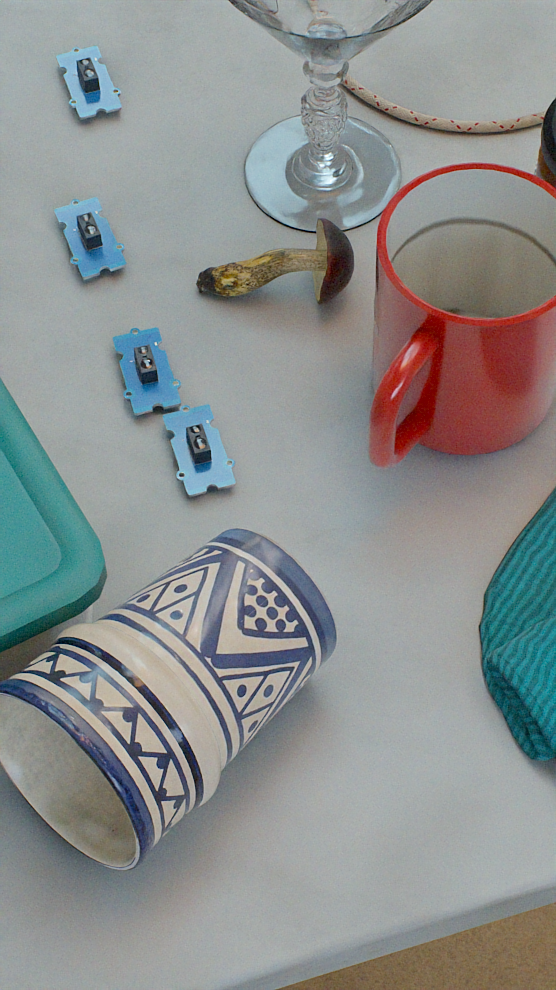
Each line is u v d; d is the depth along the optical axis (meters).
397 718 0.762
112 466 0.823
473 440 0.810
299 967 0.716
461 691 0.768
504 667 0.752
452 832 0.738
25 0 0.964
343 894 0.725
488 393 0.781
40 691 0.679
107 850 0.719
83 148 0.914
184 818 0.741
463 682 0.770
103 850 0.720
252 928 0.718
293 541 0.804
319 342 0.856
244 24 0.955
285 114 0.925
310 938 0.716
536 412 0.813
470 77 0.937
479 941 1.480
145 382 0.836
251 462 0.824
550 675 0.749
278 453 0.826
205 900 0.724
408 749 0.755
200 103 0.928
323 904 0.723
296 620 0.721
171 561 0.799
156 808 0.682
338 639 0.780
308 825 0.739
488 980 1.465
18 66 0.941
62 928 0.718
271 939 0.716
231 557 0.727
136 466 0.823
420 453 0.826
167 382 0.838
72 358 0.851
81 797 0.737
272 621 0.716
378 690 0.768
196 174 0.906
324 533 0.806
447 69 0.940
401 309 0.758
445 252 0.823
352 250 0.850
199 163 0.909
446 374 0.773
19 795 0.746
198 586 0.716
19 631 0.714
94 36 0.951
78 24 0.955
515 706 0.756
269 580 0.722
